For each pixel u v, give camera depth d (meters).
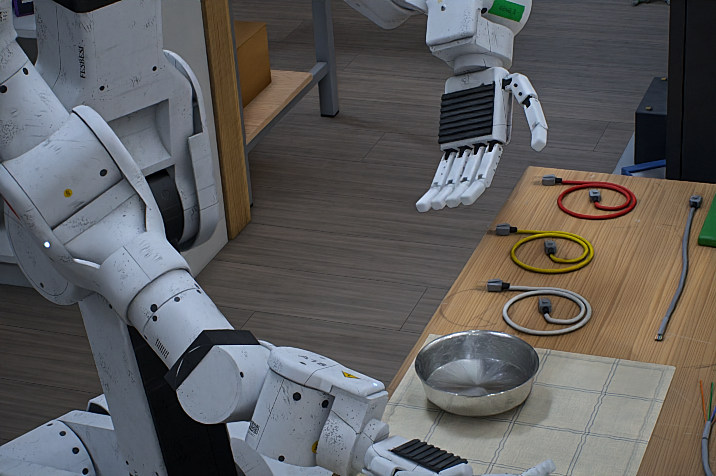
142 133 1.930
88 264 1.625
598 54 4.654
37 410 3.174
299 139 4.255
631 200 2.092
